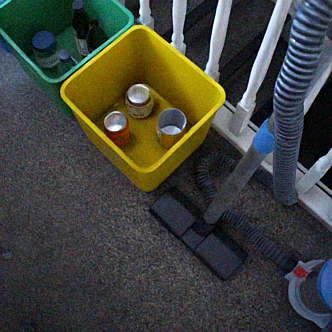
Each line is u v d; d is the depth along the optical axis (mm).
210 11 1974
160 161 961
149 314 1026
